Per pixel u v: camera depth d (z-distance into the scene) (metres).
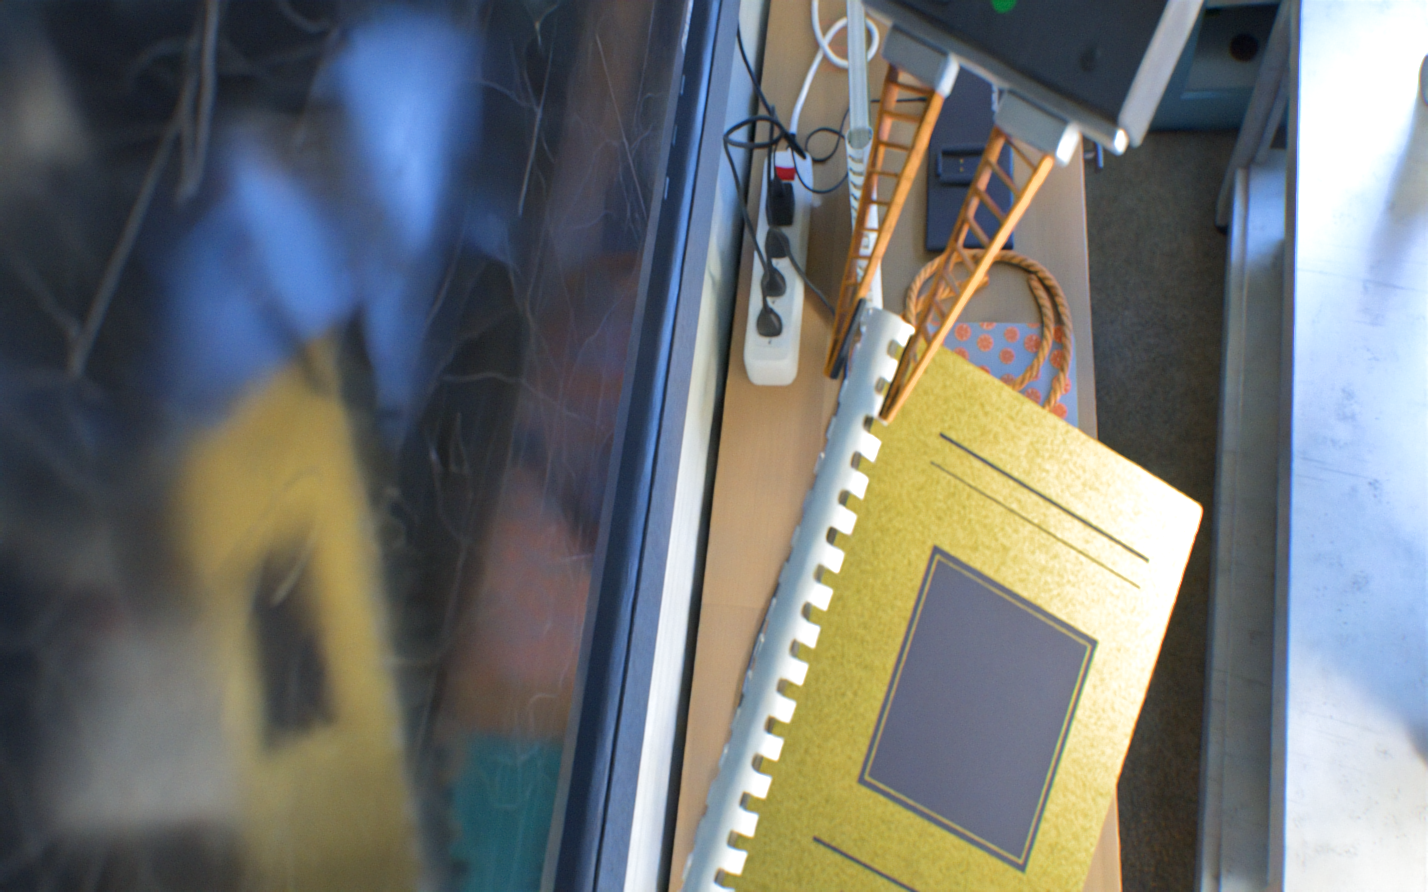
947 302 1.051
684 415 0.670
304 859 0.257
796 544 0.426
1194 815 1.301
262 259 0.237
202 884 0.221
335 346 0.266
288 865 0.251
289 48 0.245
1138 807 1.319
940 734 0.433
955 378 0.431
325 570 0.264
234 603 0.230
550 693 0.421
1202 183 1.688
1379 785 0.868
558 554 0.427
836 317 0.423
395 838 0.301
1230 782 1.172
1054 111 0.366
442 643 0.328
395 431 0.297
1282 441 1.052
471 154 0.341
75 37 0.184
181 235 0.211
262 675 0.240
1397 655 0.907
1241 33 1.718
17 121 0.173
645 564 0.586
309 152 0.254
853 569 0.426
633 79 0.519
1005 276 1.049
